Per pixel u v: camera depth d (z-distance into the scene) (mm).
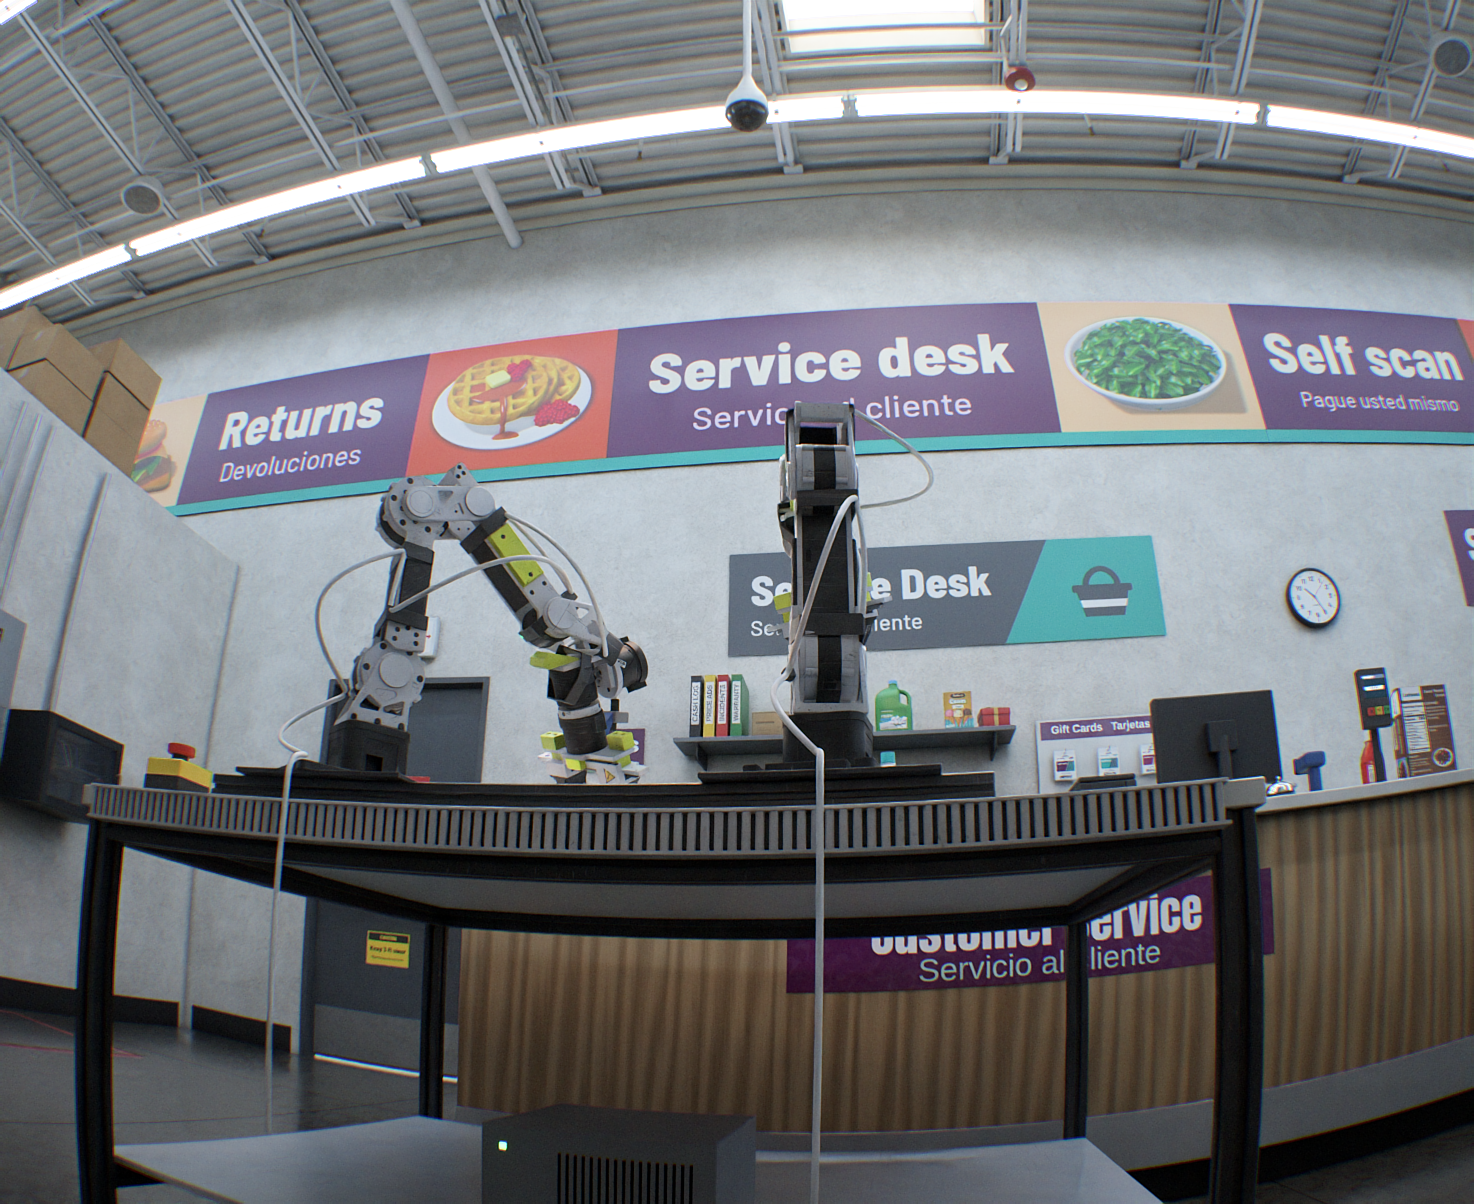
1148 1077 1774
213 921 4817
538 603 1303
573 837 907
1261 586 4585
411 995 4563
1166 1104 1740
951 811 852
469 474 1302
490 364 5921
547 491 5496
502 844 917
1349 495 4672
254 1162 1096
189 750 1150
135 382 4916
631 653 1368
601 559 5271
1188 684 4474
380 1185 1120
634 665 1363
